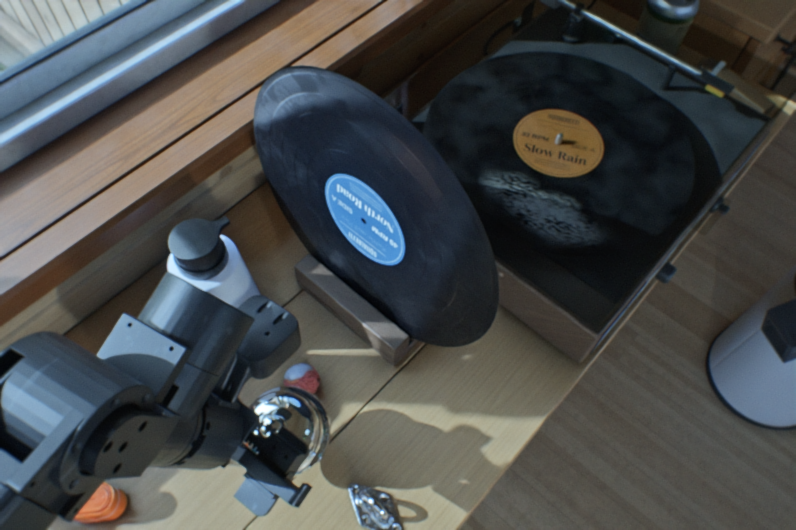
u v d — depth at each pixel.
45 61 0.641
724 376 1.490
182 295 0.381
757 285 1.695
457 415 0.668
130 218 0.617
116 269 0.708
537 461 1.439
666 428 1.487
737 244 1.761
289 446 0.471
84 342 0.699
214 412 0.433
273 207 0.799
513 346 0.710
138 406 0.333
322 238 0.678
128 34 0.690
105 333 0.705
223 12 0.718
